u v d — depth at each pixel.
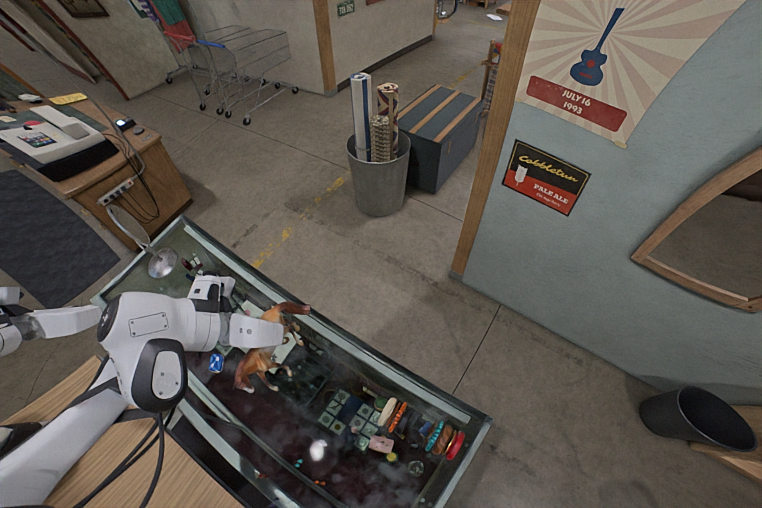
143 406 0.371
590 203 1.224
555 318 1.896
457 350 1.962
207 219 2.579
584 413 1.695
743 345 1.226
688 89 0.774
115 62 3.765
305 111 3.474
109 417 0.412
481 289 2.146
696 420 1.535
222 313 0.558
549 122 1.091
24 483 0.348
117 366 0.367
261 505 1.258
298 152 3.035
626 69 0.810
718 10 0.685
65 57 4.173
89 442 0.391
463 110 2.510
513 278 1.876
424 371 1.893
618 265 1.337
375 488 1.110
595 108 0.941
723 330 1.220
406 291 2.193
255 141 3.179
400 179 2.299
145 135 2.090
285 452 1.182
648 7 0.716
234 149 3.121
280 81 3.683
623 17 0.744
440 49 4.586
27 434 0.831
